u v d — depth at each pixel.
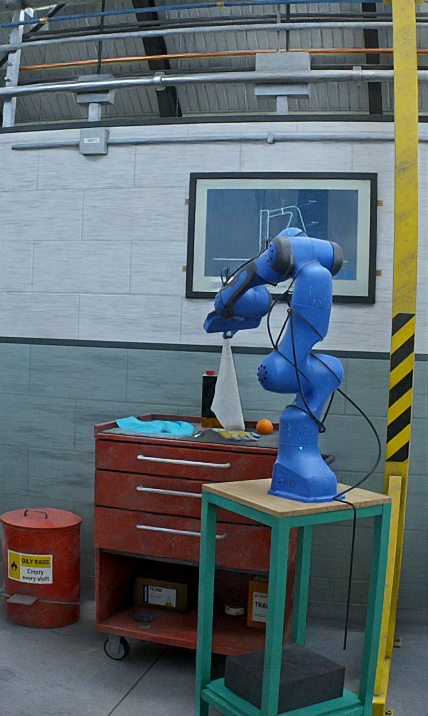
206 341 3.371
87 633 3.116
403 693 2.593
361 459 3.219
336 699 2.257
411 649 3.002
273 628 2.047
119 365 3.465
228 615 2.985
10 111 3.650
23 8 3.665
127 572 3.047
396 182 2.698
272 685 2.054
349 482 3.231
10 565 3.150
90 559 3.509
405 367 2.698
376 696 2.392
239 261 3.322
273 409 3.306
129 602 3.069
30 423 3.572
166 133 3.407
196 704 2.372
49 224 3.541
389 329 3.189
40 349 3.556
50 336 3.543
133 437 2.757
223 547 2.647
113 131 3.465
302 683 2.193
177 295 3.400
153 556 2.766
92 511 3.503
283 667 2.277
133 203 3.445
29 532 3.108
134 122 3.433
